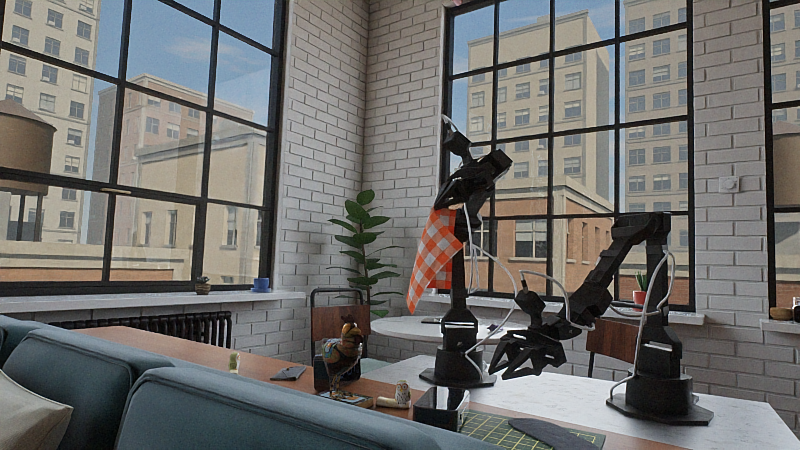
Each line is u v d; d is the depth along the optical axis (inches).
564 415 39.37
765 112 94.18
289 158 125.11
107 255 91.23
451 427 29.48
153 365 29.73
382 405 35.49
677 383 39.81
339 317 100.20
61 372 31.78
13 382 30.96
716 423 38.71
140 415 24.38
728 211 93.76
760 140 91.78
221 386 23.24
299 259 127.68
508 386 48.40
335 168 139.80
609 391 47.87
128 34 95.17
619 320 103.45
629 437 30.87
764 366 88.84
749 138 92.82
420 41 140.96
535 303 36.10
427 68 138.89
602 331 91.55
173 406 23.40
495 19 131.03
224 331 108.50
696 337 95.39
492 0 132.48
